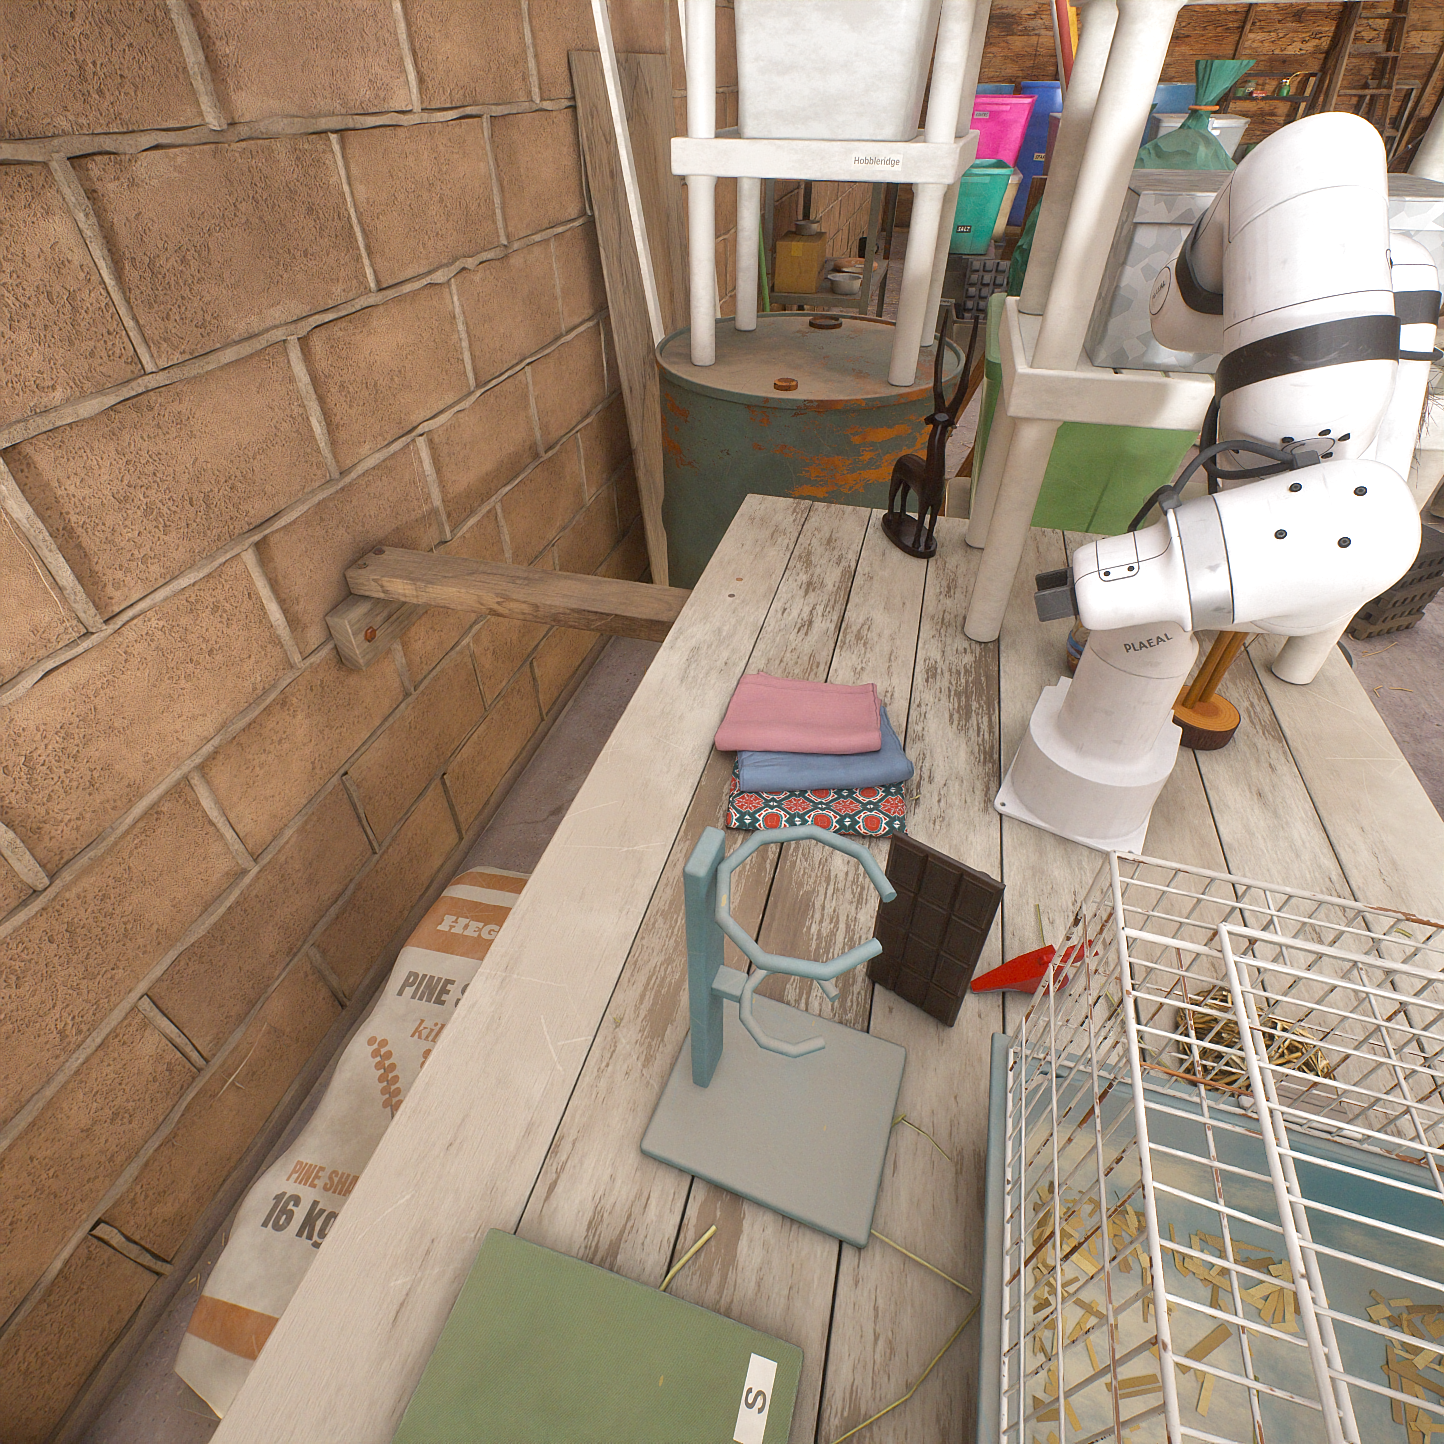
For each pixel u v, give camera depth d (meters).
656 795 0.742
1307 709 0.838
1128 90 0.596
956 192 1.272
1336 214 0.419
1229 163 1.268
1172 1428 0.197
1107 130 0.615
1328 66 6.466
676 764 0.775
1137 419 0.726
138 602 0.859
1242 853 0.686
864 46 1.038
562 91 1.529
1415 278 0.501
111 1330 0.990
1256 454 0.458
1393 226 0.638
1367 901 0.645
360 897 1.342
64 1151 0.883
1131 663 0.598
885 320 1.548
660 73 1.934
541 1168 0.495
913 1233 0.463
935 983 0.542
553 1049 0.550
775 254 3.541
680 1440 0.378
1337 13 6.328
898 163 1.053
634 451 2.023
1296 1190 0.239
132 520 0.834
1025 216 2.498
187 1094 1.038
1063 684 0.752
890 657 0.915
